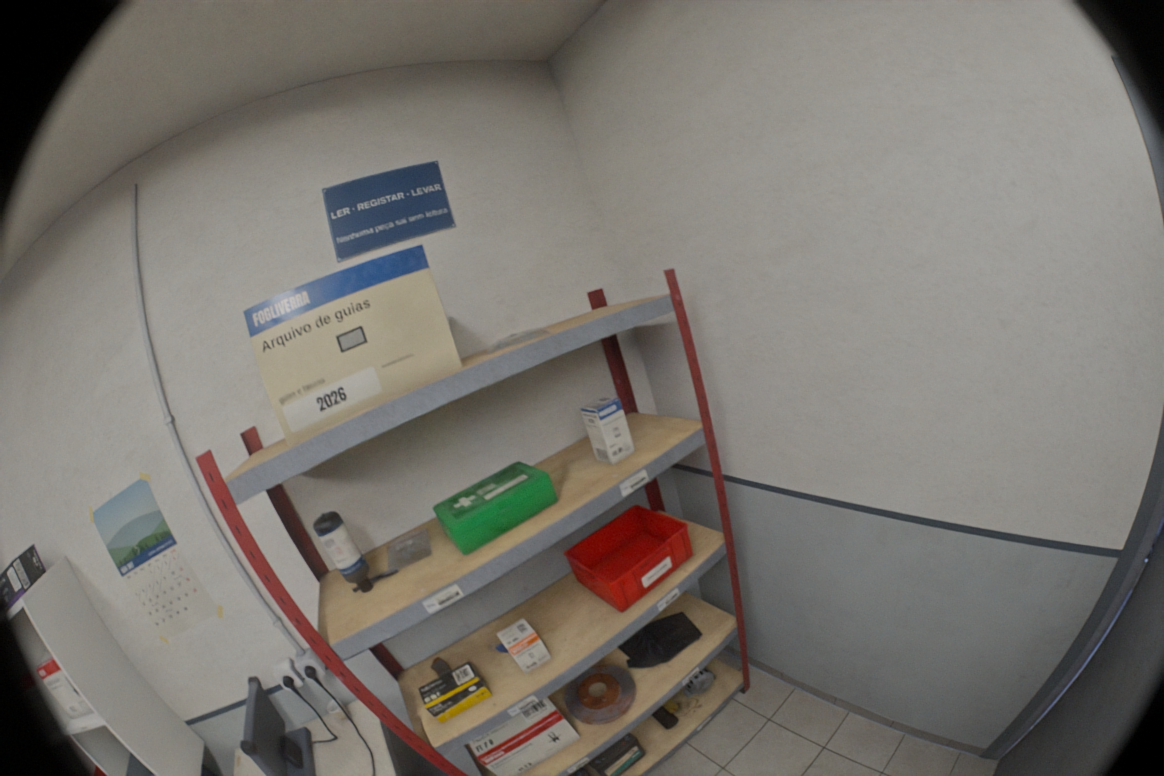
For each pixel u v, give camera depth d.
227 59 0.343
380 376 0.633
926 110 0.396
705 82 0.724
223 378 0.658
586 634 0.967
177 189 0.482
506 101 1.001
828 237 0.704
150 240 0.461
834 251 0.707
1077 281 0.281
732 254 0.923
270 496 0.723
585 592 1.138
